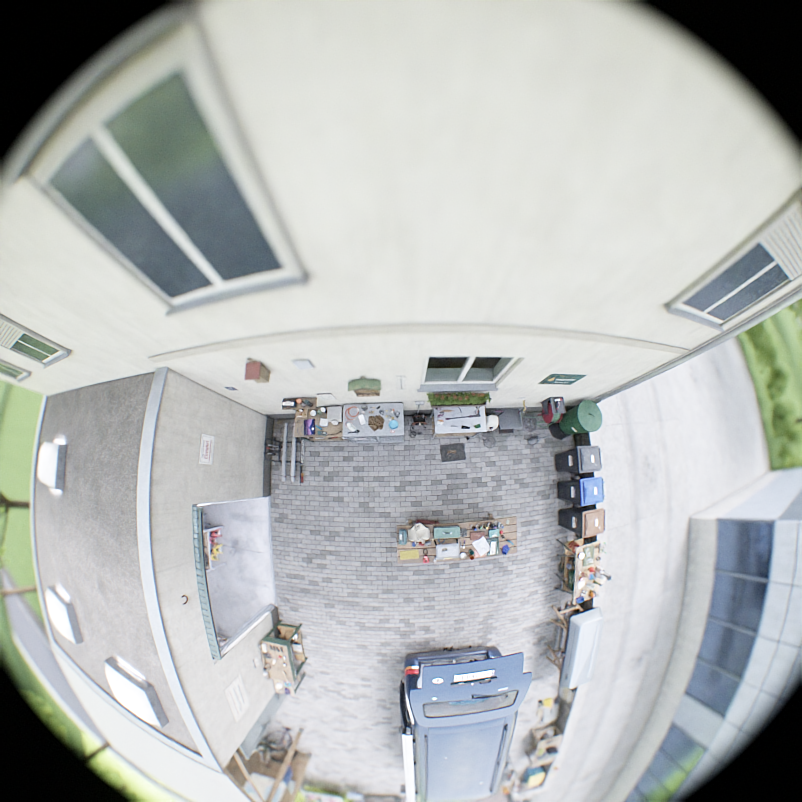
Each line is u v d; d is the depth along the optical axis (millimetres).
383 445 4748
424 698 1882
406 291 1483
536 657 3517
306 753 2560
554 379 3038
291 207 823
